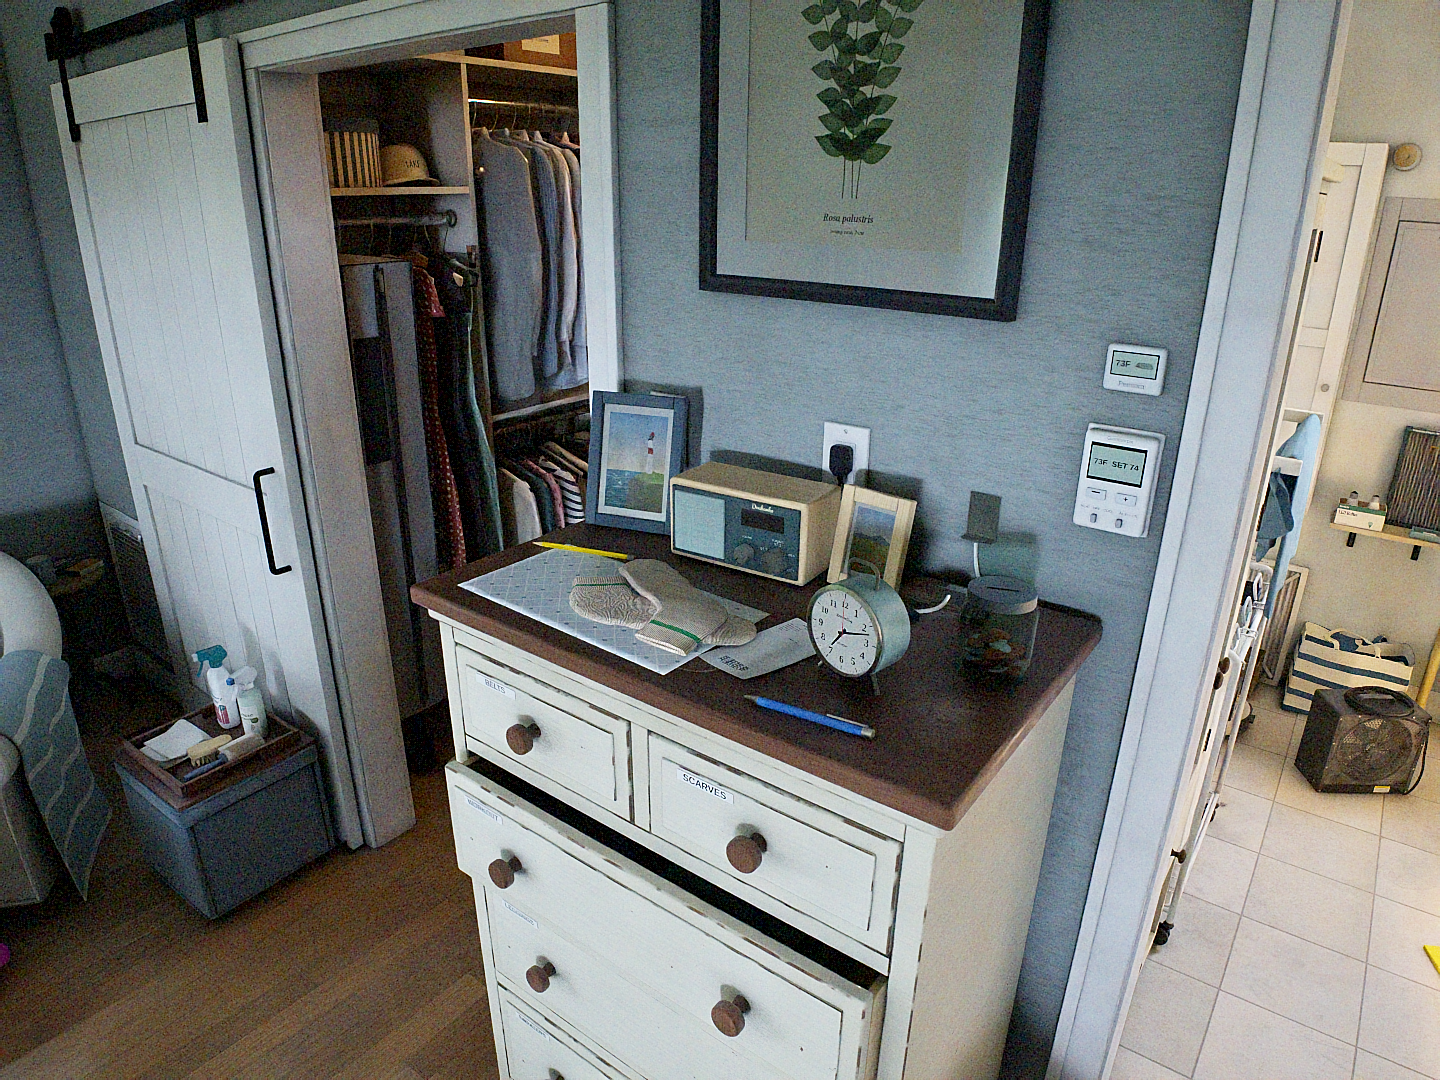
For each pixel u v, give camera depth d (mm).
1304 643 3202
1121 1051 1969
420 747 2923
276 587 2390
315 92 1967
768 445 1336
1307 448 1940
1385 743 2760
